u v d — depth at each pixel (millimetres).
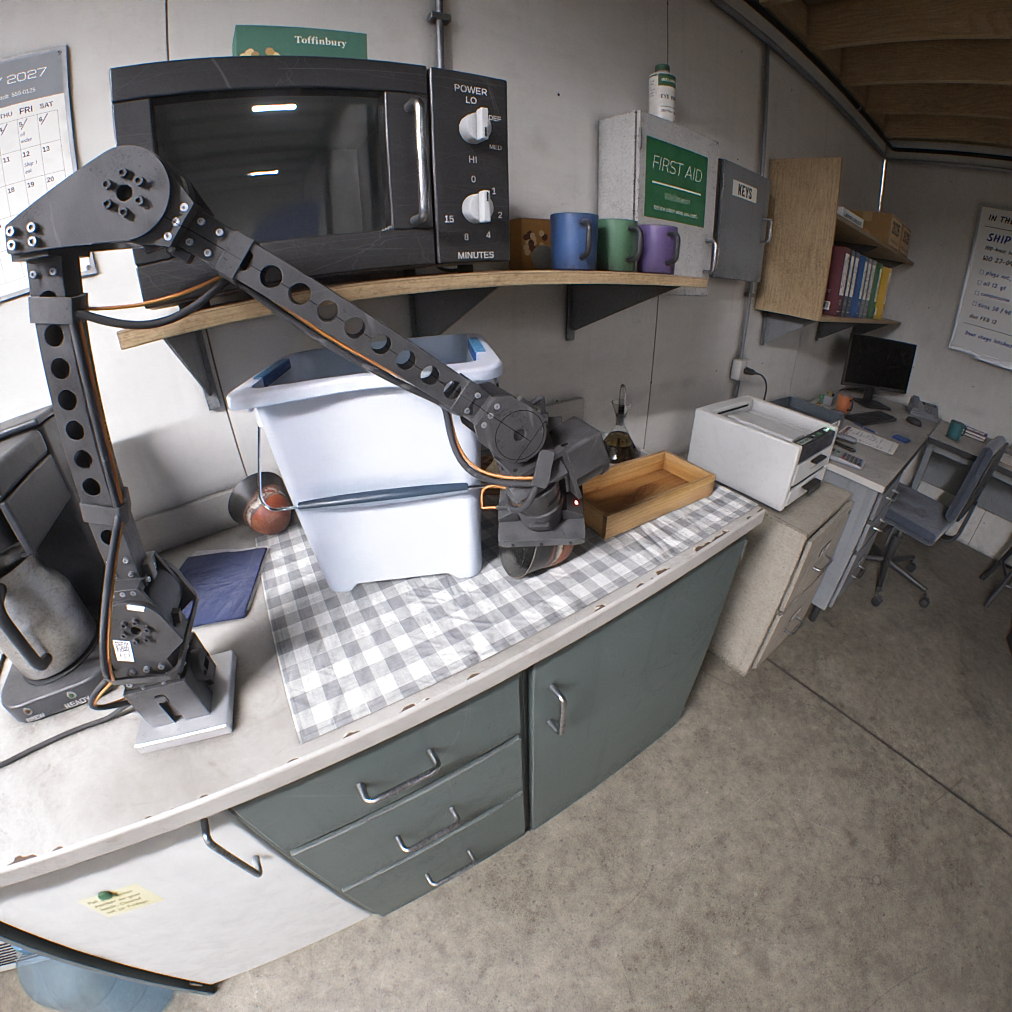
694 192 955
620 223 668
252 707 458
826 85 1240
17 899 270
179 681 388
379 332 345
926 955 597
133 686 364
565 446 498
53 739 359
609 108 859
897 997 537
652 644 832
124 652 344
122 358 575
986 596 1735
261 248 273
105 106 374
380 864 649
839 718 1306
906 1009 504
